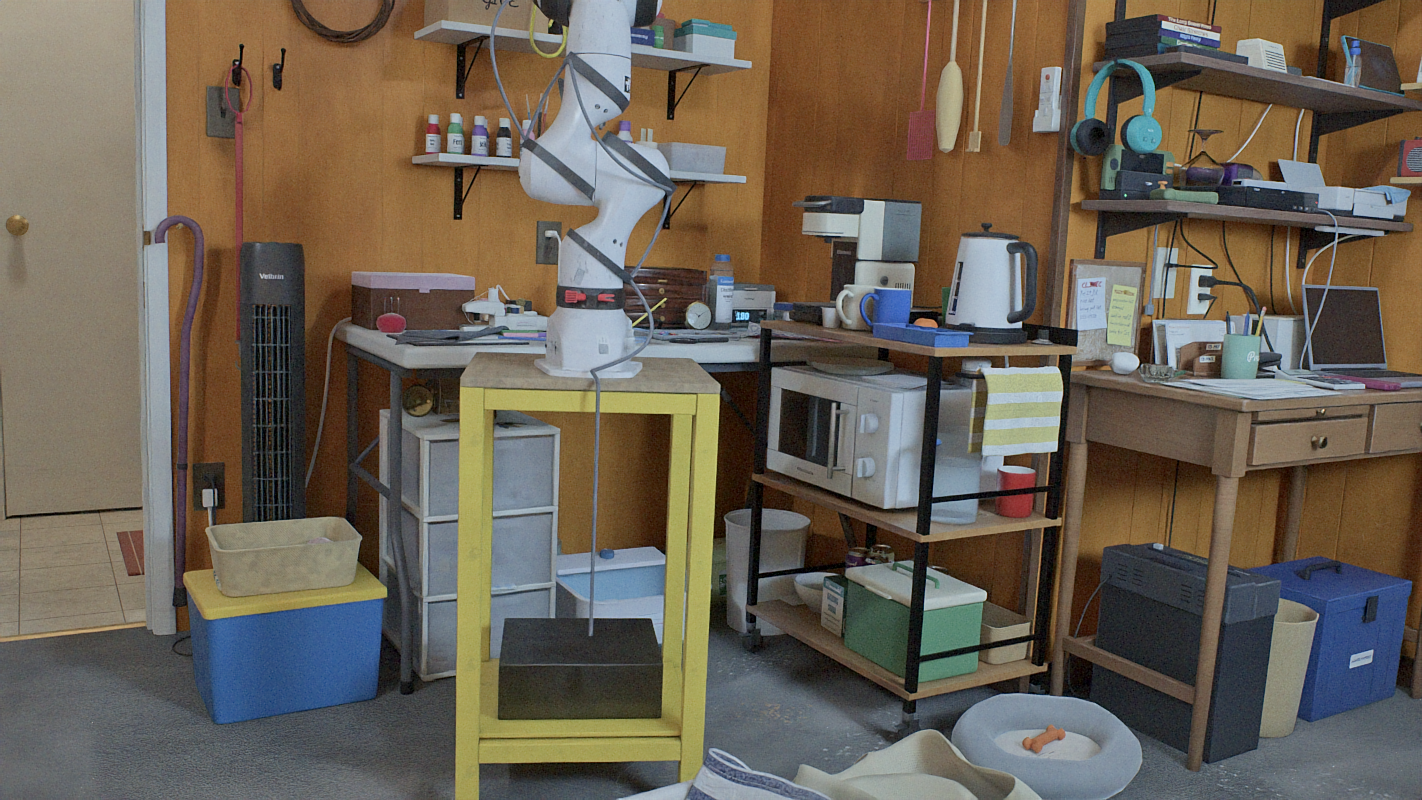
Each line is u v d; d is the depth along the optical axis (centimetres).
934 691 230.9
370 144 280.9
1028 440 225.4
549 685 199.1
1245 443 215.3
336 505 289.5
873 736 235.3
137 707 231.0
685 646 194.8
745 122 333.3
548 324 202.6
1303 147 282.5
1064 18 240.1
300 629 229.8
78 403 369.8
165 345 262.9
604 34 191.1
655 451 334.1
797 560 292.1
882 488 236.9
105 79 360.2
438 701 242.3
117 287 370.7
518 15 274.6
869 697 255.5
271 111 268.3
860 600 246.4
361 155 280.2
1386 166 274.5
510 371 192.3
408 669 244.2
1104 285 251.6
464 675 189.6
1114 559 246.5
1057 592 259.7
